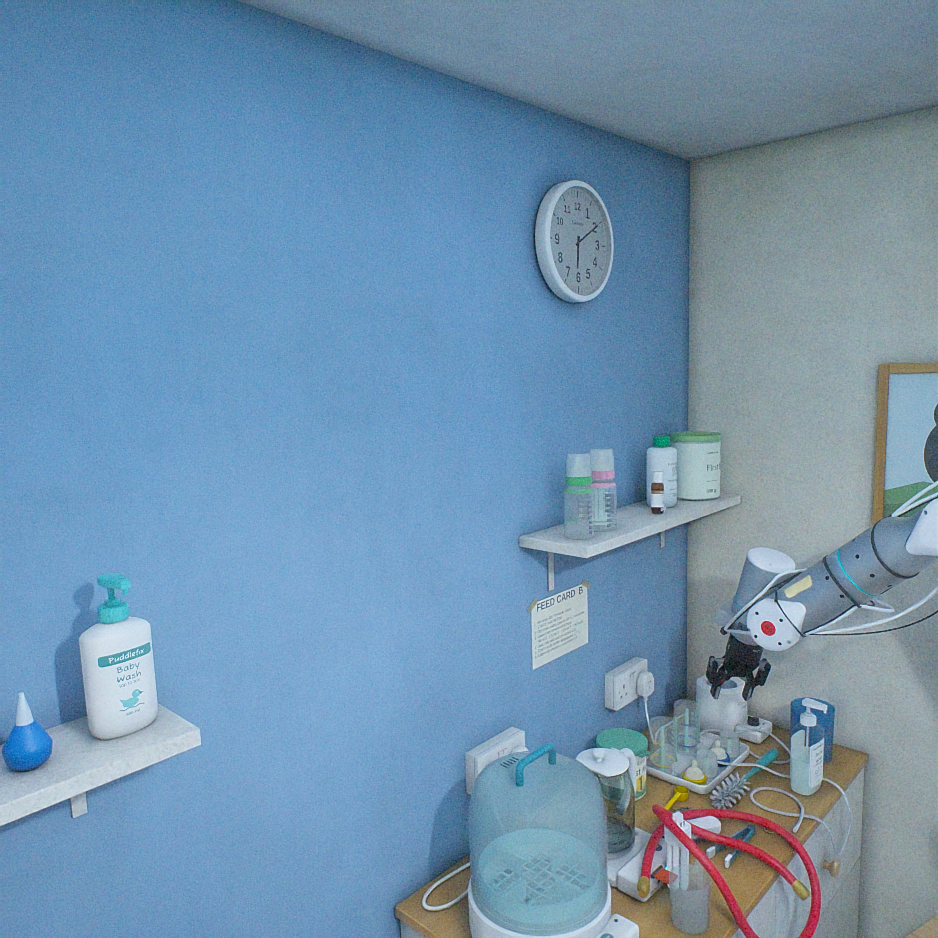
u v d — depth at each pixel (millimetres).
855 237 1764
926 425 1700
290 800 1224
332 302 1214
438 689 1456
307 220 1170
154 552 1032
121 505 995
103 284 959
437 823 1480
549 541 1546
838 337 1816
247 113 1085
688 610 2179
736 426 2014
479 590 1521
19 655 919
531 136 1539
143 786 1044
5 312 883
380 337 1291
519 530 1600
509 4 1100
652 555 2015
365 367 1272
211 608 1099
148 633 938
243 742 1153
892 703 1835
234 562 1120
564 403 1684
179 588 1061
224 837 1141
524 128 1521
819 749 1704
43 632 937
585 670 1821
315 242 1183
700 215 2010
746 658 1668
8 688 913
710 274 2012
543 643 1688
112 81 950
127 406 992
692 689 2202
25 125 884
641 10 1133
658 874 1393
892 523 1301
